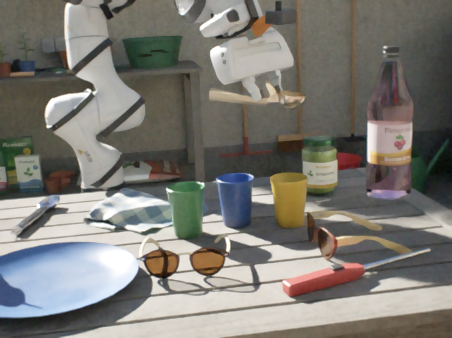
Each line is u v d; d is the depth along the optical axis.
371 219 1.205
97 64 1.552
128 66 3.270
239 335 0.799
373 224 1.132
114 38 3.675
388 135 1.210
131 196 1.369
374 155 1.238
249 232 1.170
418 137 4.084
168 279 0.976
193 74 3.230
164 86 3.784
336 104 3.958
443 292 0.887
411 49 3.936
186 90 3.747
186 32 3.722
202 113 3.856
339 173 1.534
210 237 1.147
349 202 1.308
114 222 1.230
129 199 1.356
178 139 3.876
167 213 1.260
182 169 3.586
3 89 3.661
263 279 0.959
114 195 1.374
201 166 3.358
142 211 1.247
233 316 0.848
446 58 3.981
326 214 1.119
